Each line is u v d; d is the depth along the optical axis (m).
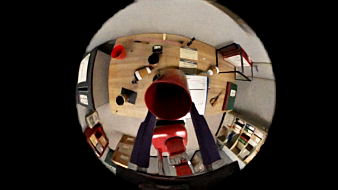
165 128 0.504
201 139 0.064
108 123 1.051
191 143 1.689
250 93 1.041
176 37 0.420
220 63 0.546
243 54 0.258
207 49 0.491
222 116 1.759
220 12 0.090
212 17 0.160
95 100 0.249
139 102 0.458
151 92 0.133
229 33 0.233
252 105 0.945
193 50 0.469
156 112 0.130
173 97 0.197
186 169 0.219
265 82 0.493
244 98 1.252
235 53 0.339
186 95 0.159
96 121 0.786
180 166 0.254
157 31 0.374
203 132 0.071
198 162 1.421
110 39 0.261
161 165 0.303
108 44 0.316
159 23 0.278
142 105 0.467
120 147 0.782
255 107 0.832
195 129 0.090
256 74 0.619
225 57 0.444
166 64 0.452
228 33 0.239
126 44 0.343
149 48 0.400
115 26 0.148
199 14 0.169
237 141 1.012
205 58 0.501
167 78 0.096
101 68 0.286
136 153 0.051
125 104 0.434
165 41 0.412
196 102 0.466
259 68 0.376
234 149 0.983
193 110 0.111
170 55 0.444
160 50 0.365
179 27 0.329
